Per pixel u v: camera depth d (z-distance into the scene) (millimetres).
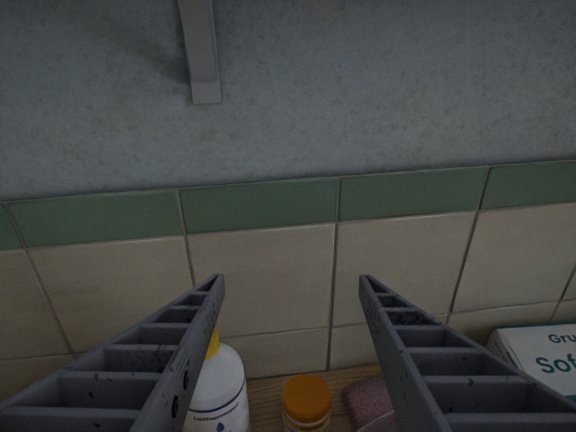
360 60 352
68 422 75
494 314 540
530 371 462
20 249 403
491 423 73
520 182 431
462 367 99
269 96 359
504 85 380
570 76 383
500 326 520
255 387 534
